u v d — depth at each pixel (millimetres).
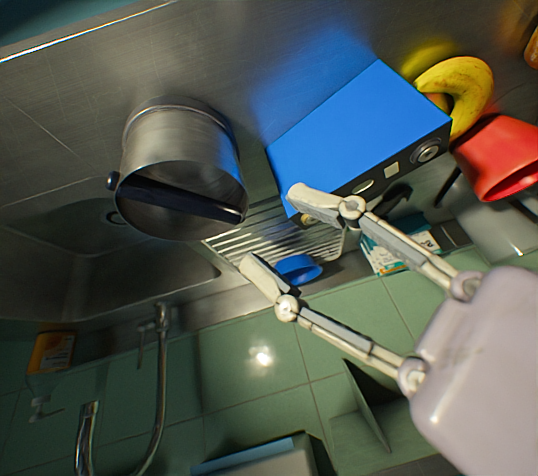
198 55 167
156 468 511
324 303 626
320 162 203
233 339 621
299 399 528
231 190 249
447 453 51
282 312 93
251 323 634
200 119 182
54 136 188
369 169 173
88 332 670
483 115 307
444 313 62
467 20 196
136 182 155
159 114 172
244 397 549
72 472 534
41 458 560
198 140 163
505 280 57
